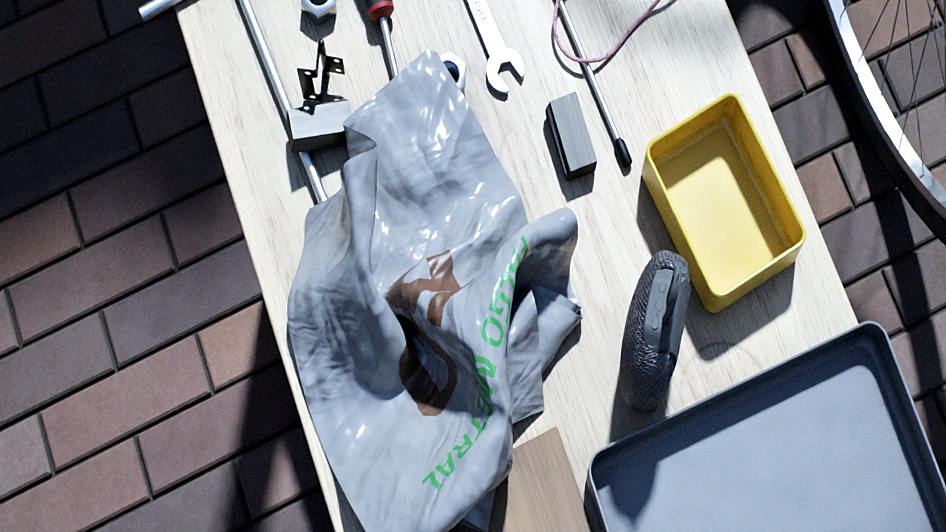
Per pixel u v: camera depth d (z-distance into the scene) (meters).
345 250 1.145
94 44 1.943
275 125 1.238
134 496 1.785
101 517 1.778
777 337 1.191
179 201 1.889
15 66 1.931
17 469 1.793
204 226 1.874
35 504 1.782
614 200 1.221
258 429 1.806
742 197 1.219
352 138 1.193
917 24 1.950
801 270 1.206
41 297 1.850
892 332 1.843
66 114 1.914
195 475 1.798
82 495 1.785
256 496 1.785
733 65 1.253
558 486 1.153
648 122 1.239
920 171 1.807
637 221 1.216
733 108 1.216
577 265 1.206
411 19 1.263
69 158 1.897
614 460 1.162
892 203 1.884
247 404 1.814
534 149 1.233
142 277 1.856
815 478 1.159
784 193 1.181
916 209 1.807
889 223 1.878
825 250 1.210
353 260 1.135
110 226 1.874
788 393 1.177
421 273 1.157
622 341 1.142
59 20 1.948
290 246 1.210
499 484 1.154
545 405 1.176
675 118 1.240
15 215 1.884
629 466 1.162
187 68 1.932
